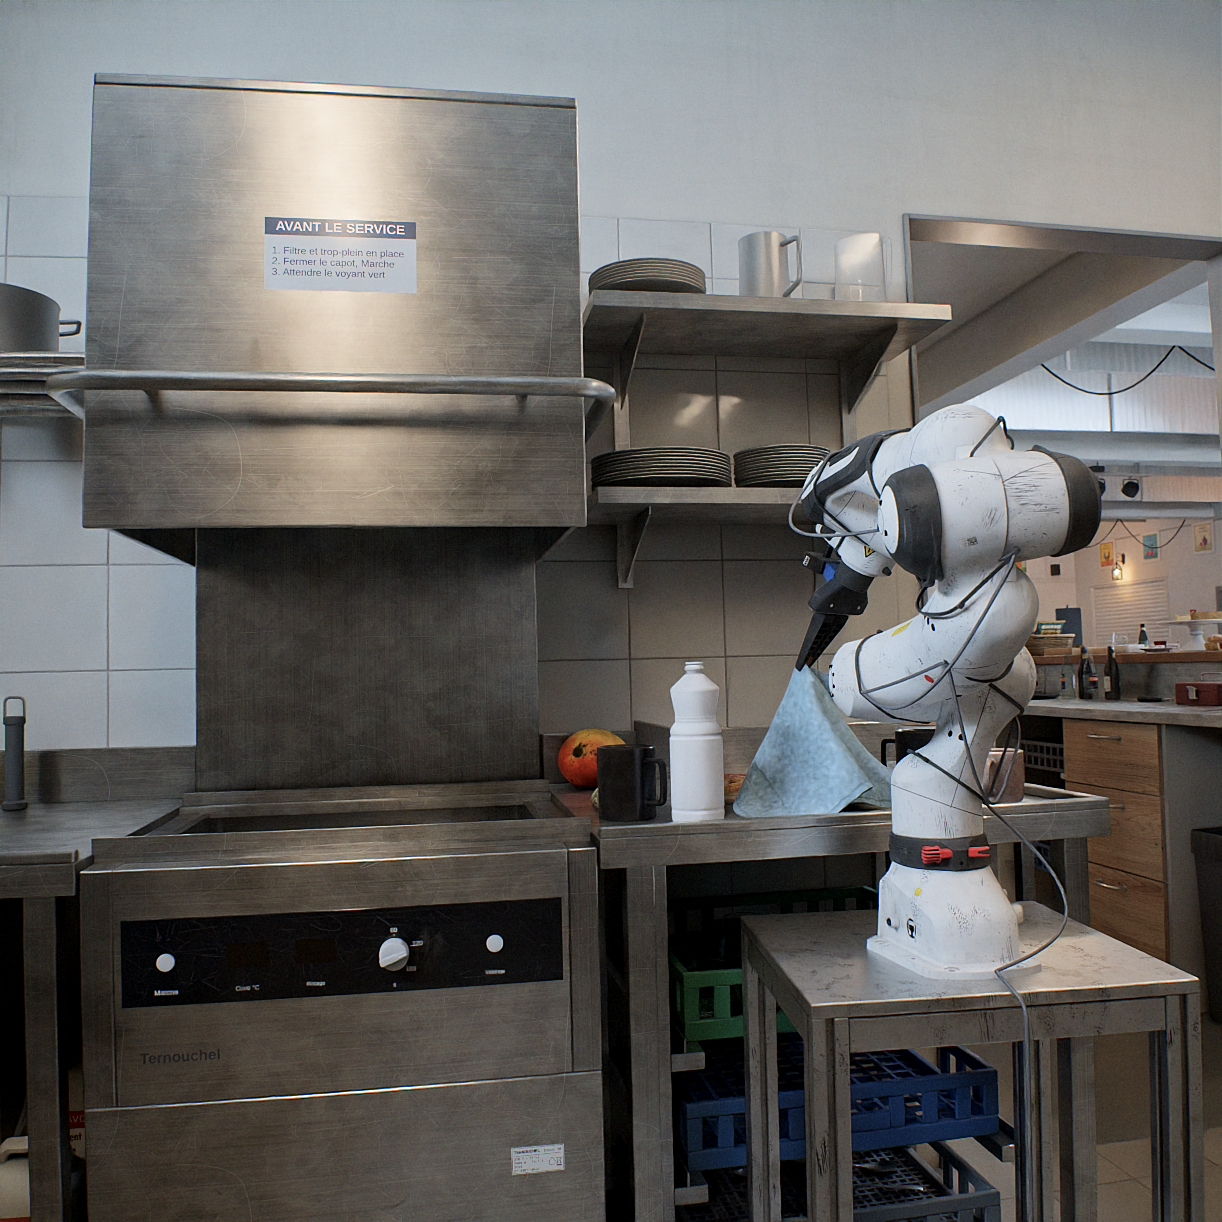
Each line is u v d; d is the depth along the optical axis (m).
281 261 1.388
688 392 2.225
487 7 2.210
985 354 5.139
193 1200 1.294
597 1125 1.389
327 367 1.390
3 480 1.974
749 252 2.063
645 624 2.176
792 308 1.957
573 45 2.238
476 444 1.418
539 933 1.390
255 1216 1.305
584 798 1.853
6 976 1.917
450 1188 1.350
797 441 2.261
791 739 1.622
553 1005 1.389
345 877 1.353
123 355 1.345
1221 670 3.603
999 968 1.143
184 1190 1.293
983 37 2.417
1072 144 2.440
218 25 2.107
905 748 1.747
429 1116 1.352
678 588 2.193
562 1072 1.386
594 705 2.146
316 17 2.144
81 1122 1.677
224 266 1.375
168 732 1.998
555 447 1.437
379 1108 1.341
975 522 1.006
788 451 1.963
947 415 1.101
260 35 2.121
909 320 2.012
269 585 1.972
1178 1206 1.102
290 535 1.984
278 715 1.959
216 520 1.352
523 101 1.461
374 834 1.413
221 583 1.956
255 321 1.377
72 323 1.820
